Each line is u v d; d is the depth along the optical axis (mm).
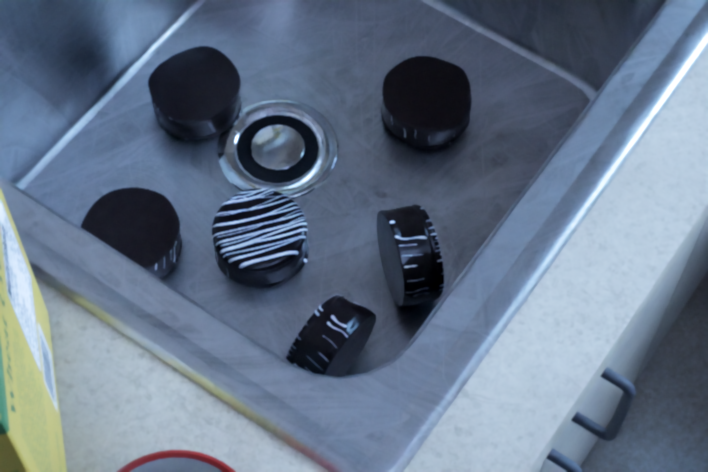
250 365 782
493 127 1074
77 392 776
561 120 1078
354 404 771
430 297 967
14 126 1006
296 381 778
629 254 823
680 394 1760
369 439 761
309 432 761
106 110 1079
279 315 992
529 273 812
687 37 900
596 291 811
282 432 762
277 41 1114
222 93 1051
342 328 911
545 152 1063
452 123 1039
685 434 1733
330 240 1023
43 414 694
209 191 1043
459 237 1025
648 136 865
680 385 1767
